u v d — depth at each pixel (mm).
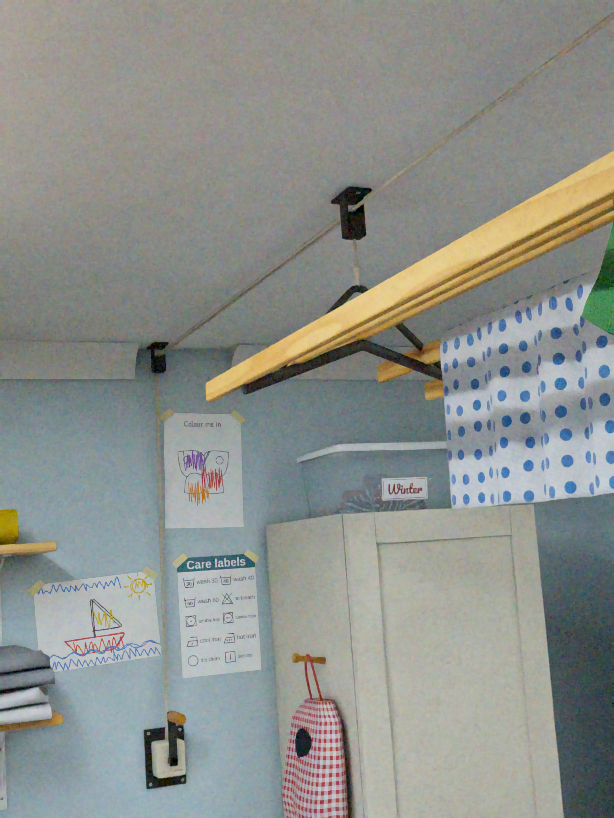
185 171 1578
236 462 2869
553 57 1225
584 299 1336
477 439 1578
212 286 2239
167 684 2710
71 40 1168
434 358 1696
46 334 2577
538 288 2455
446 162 1615
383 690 2389
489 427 1554
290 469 2927
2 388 2663
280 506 2899
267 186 1665
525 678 2533
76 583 2660
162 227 1830
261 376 1543
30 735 2566
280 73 1282
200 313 2471
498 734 2492
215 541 2815
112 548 2708
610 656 3234
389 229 1930
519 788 2492
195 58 1229
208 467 2837
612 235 987
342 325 1273
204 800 2702
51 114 1352
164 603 2706
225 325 2613
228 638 2788
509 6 1160
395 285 1152
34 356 2682
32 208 1691
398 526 2465
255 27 1168
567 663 3172
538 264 2243
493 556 2558
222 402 2880
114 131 1417
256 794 2755
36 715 2270
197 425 2842
